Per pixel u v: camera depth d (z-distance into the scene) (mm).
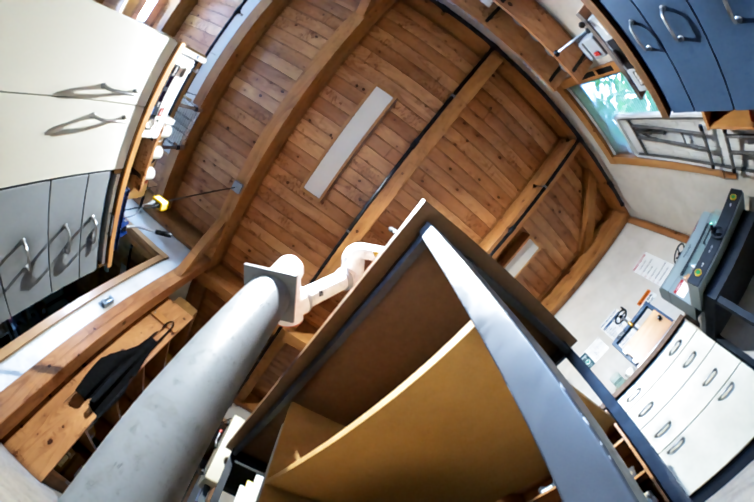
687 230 1334
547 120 2159
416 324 799
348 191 2518
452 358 347
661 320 1019
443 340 820
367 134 2188
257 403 3450
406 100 2208
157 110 652
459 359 347
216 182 2482
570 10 854
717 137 549
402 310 782
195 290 2595
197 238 2565
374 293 726
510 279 743
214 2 1737
